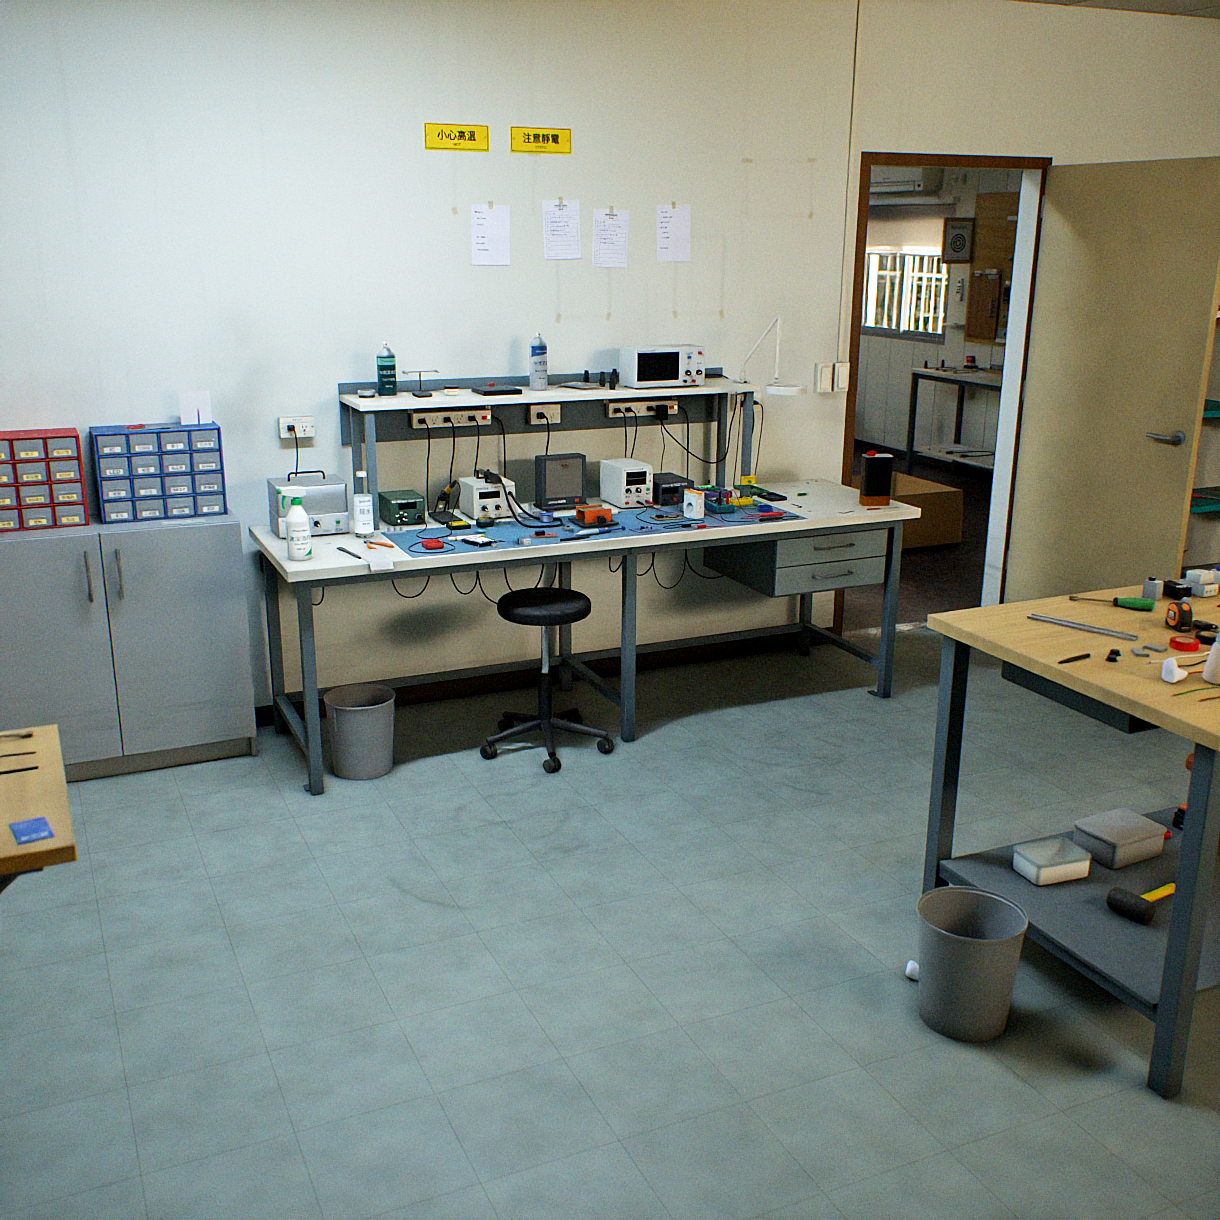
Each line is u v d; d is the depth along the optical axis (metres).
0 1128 2.708
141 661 4.322
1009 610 3.355
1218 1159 2.645
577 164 4.811
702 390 4.929
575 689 5.282
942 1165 2.616
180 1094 2.813
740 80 4.993
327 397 4.651
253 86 4.284
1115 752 4.687
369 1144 2.662
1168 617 3.219
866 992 3.202
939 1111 2.775
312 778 4.263
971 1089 2.847
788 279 5.309
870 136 5.294
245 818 4.114
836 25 5.101
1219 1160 2.642
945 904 3.144
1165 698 2.732
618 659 5.442
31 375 4.234
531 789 4.339
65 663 4.223
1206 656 3.004
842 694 5.248
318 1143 2.665
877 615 6.327
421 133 4.547
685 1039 3.011
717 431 5.272
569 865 3.824
